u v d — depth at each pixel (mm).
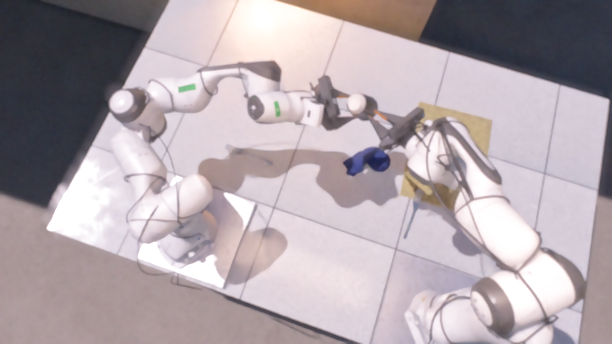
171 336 2258
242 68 1203
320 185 1597
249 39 1791
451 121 1033
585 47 2865
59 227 1531
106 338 2249
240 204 1551
